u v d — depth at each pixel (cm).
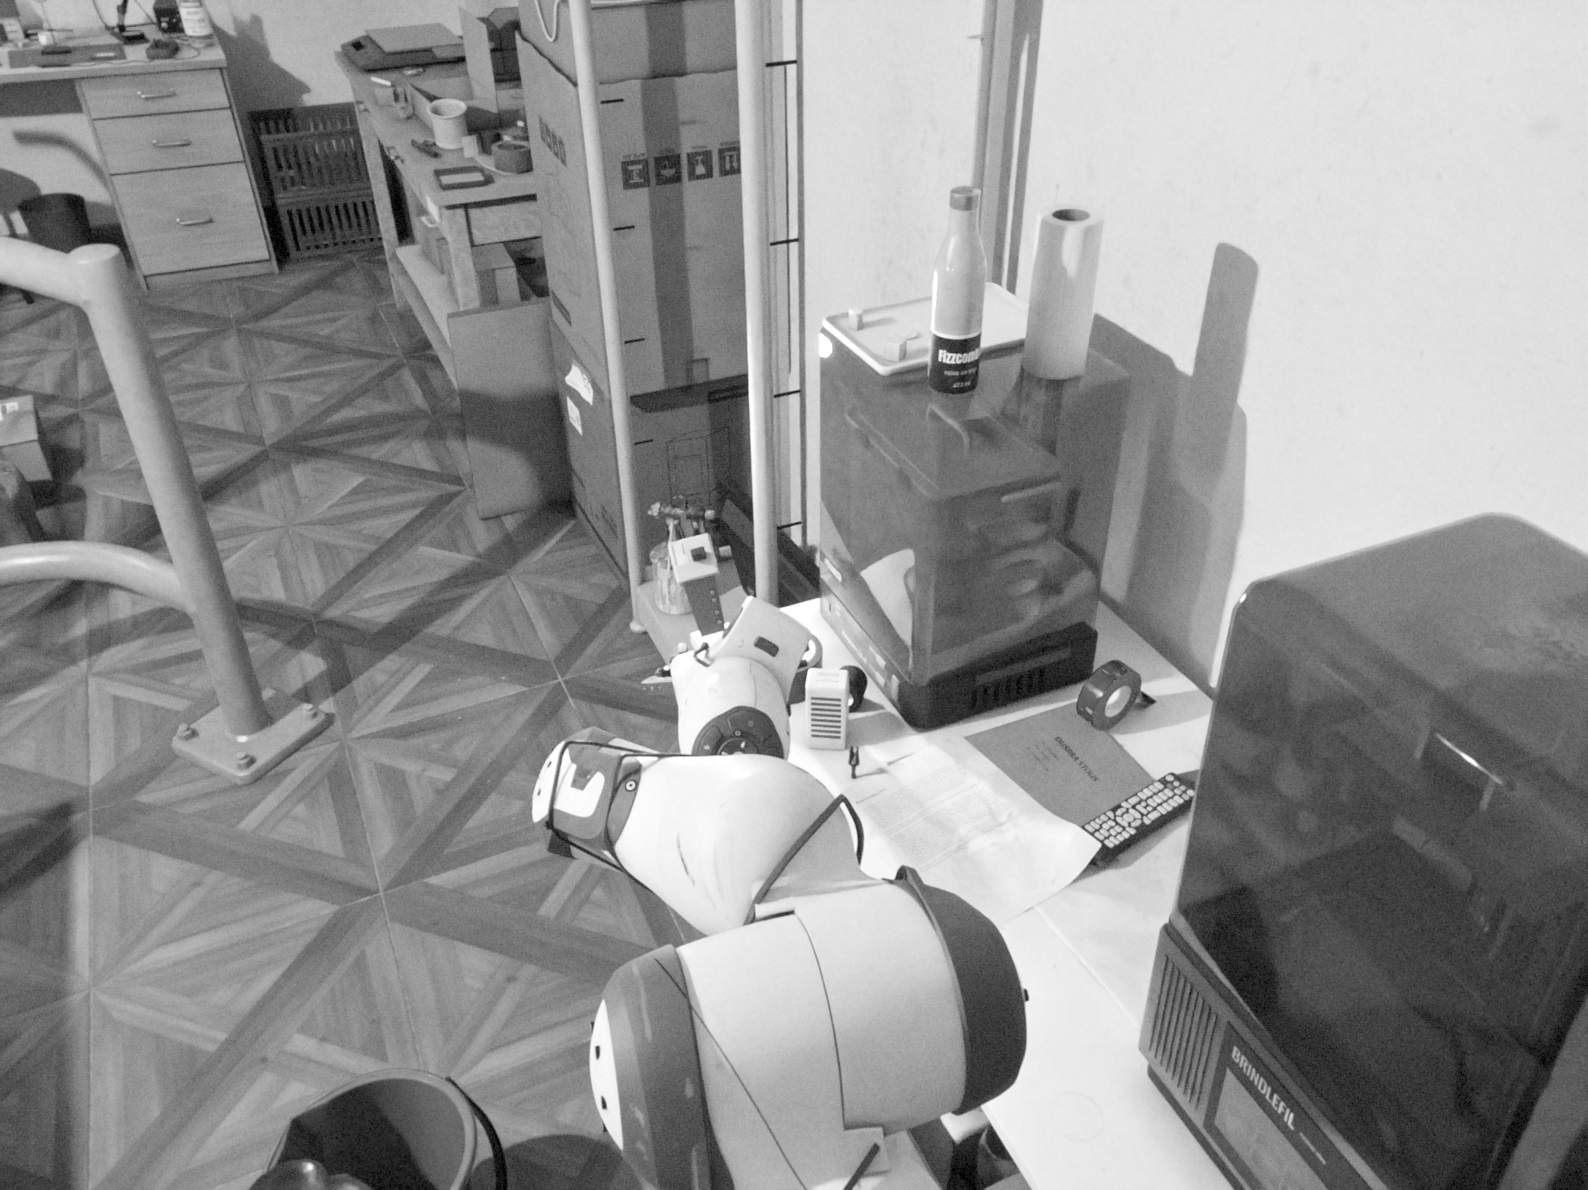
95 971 240.7
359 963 240.2
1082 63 185.7
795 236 291.6
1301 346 159.9
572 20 244.5
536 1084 219.4
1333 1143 108.5
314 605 331.3
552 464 362.1
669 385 299.8
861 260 263.9
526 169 337.2
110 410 418.1
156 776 281.5
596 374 300.7
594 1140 211.1
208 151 479.3
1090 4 181.5
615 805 84.3
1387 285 146.4
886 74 237.3
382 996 234.3
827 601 195.8
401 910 250.0
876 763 174.3
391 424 410.4
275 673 309.2
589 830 86.7
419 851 262.1
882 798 168.8
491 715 295.6
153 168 475.2
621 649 314.9
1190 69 166.6
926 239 237.6
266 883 256.4
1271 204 159.2
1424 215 140.2
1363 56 142.8
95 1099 219.9
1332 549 163.1
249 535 358.3
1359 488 156.8
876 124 245.0
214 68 467.5
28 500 342.0
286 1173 88.8
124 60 460.4
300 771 281.8
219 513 367.7
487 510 362.1
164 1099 219.4
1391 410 149.8
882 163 246.3
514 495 363.0
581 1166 207.7
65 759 286.4
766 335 198.5
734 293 294.4
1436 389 143.7
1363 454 155.0
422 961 240.2
